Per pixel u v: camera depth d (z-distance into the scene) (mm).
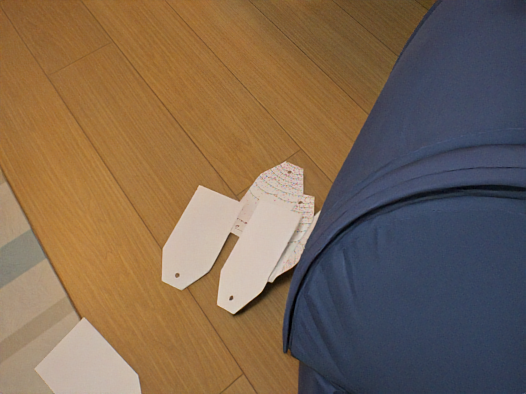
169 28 822
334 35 816
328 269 327
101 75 767
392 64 784
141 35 813
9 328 562
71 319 568
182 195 660
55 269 605
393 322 309
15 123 718
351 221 303
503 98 263
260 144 703
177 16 837
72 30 817
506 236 259
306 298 349
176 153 694
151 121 722
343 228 314
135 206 650
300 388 442
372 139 326
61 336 558
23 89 751
